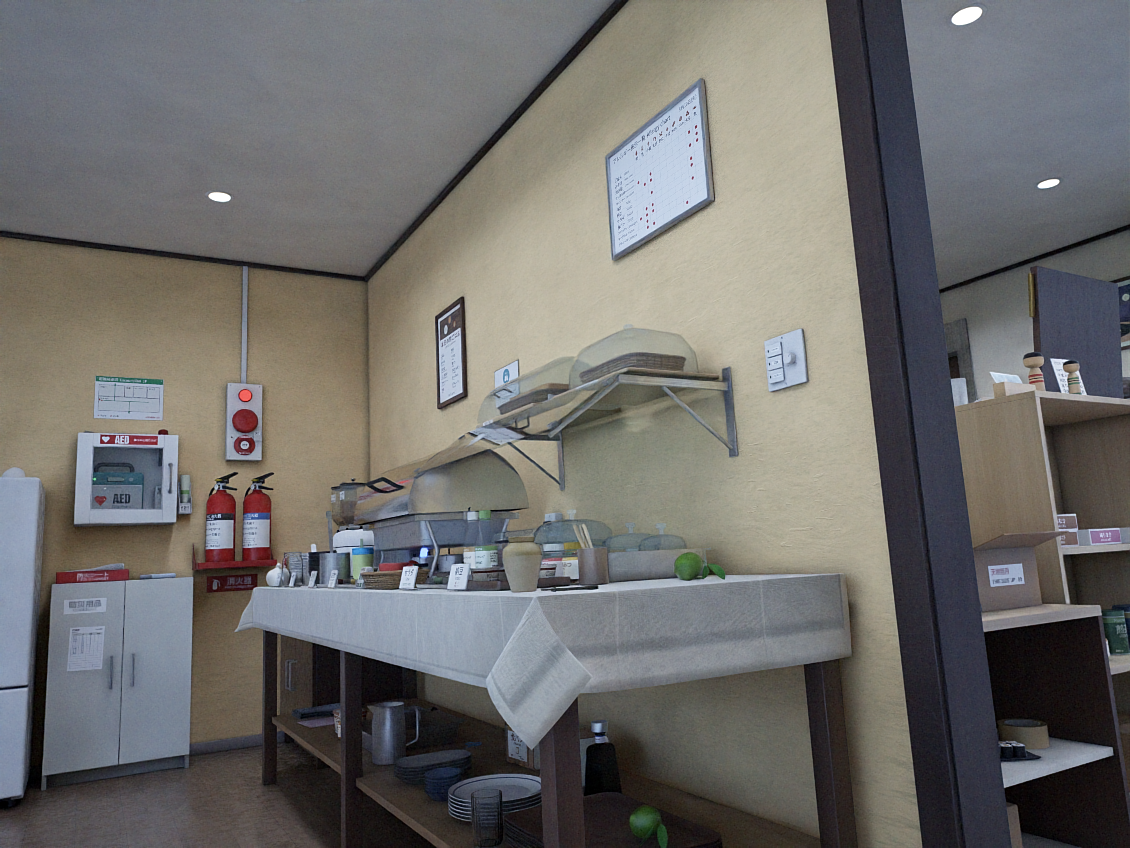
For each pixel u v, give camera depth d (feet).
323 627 8.002
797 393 5.962
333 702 11.825
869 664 5.326
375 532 9.763
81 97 9.383
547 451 9.210
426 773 6.819
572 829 4.220
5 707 10.358
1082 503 8.992
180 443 13.605
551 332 9.235
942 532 5.061
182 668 12.200
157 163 10.960
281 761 12.189
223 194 11.932
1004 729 6.641
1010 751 6.227
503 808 5.896
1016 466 7.355
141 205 12.166
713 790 6.588
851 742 5.427
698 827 5.149
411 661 5.817
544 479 9.246
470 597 4.960
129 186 11.560
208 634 13.334
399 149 10.916
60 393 12.876
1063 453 9.188
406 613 5.940
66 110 9.626
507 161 10.418
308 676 11.956
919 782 4.925
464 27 8.499
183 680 12.180
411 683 12.029
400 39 8.640
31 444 12.572
